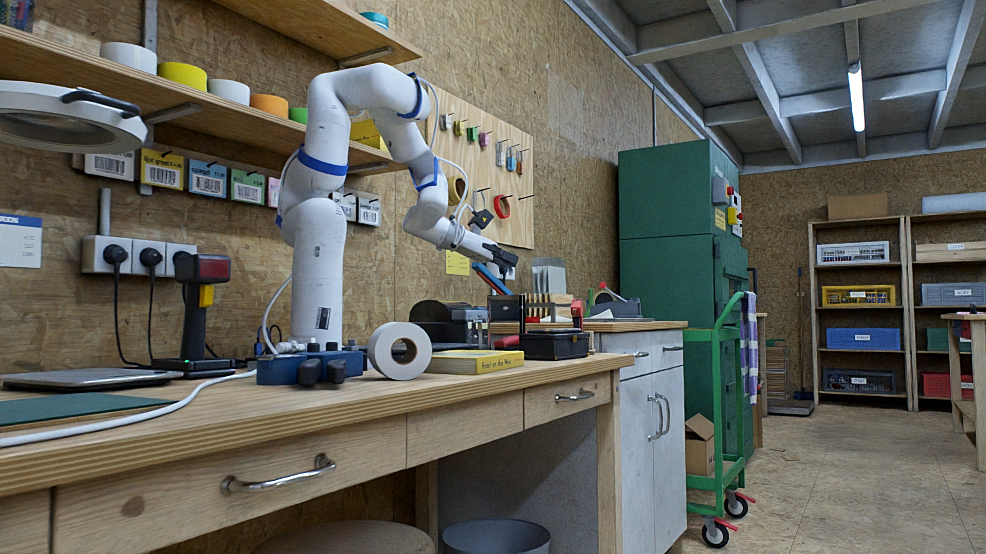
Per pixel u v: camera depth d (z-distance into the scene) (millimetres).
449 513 1983
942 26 3968
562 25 3130
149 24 1310
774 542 2460
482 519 1763
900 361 6221
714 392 2404
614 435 1617
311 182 1225
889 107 5515
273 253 1575
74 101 643
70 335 1172
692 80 4862
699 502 2991
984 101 5370
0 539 494
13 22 1072
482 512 1921
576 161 3220
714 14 3376
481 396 1028
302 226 1188
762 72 4451
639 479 1937
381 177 1933
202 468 640
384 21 1729
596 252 3410
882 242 5964
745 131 6217
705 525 2412
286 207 1296
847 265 6100
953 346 4755
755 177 6998
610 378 1628
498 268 2424
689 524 2676
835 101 5010
